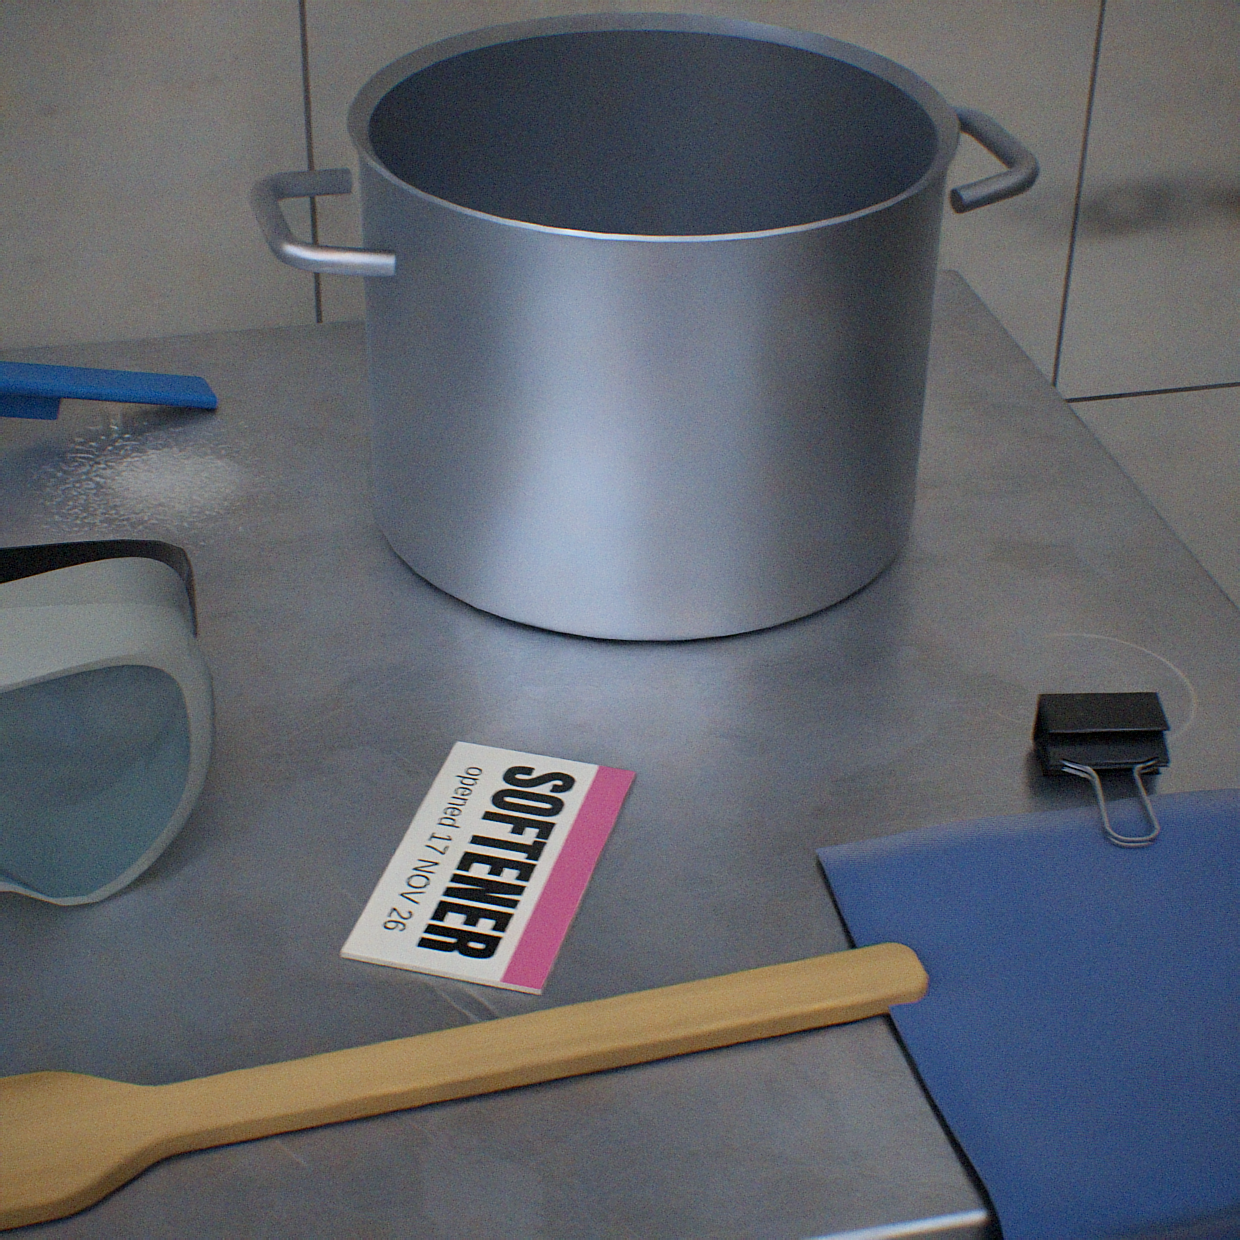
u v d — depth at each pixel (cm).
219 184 86.9
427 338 67.4
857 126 75.4
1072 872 61.0
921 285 68.8
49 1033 55.9
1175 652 70.2
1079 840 62.1
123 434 80.0
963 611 71.8
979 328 87.8
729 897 60.5
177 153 86.0
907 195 65.3
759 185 78.9
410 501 71.2
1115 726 64.1
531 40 76.2
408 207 65.9
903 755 65.7
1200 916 59.8
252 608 71.2
